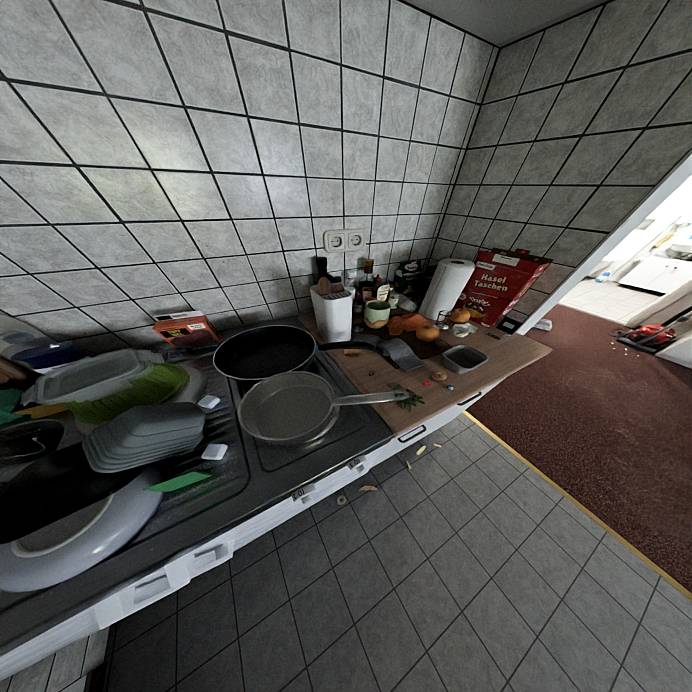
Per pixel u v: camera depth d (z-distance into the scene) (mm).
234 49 332
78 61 285
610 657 644
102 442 288
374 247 732
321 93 409
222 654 631
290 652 637
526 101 487
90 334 528
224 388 498
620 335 2122
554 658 640
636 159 403
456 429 1248
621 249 3222
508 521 904
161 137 361
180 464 360
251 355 561
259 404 430
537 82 462
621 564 807
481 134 581
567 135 460
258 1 312
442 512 924
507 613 706
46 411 421
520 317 703
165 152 375
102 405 375
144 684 590
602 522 908
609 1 361
